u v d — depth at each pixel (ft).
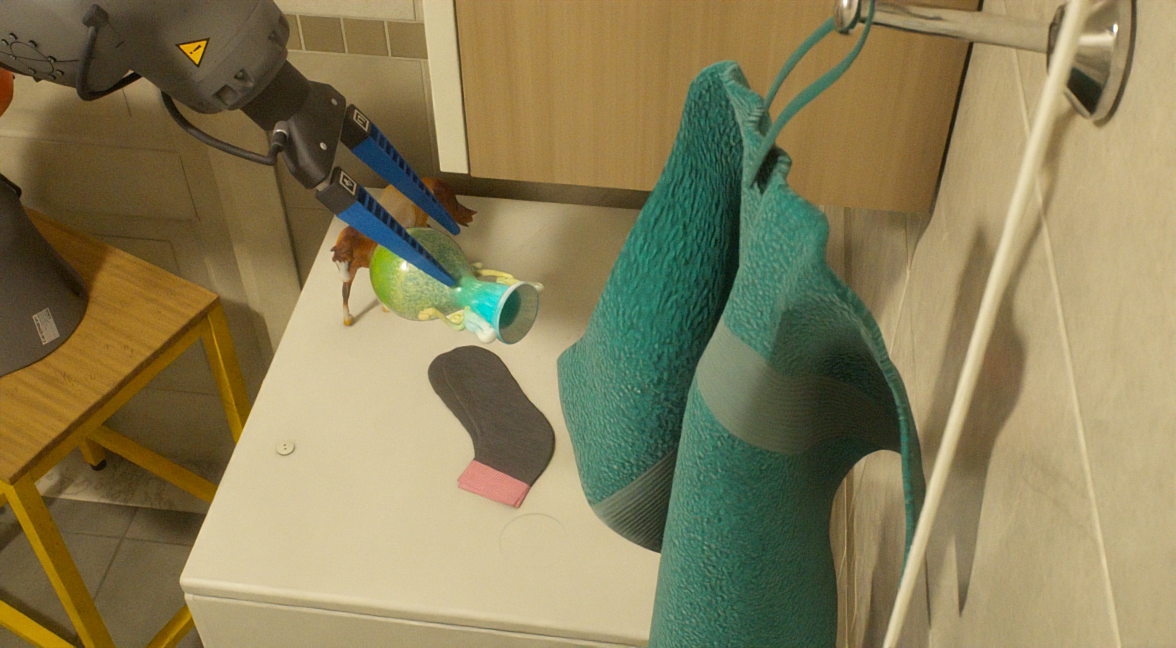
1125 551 1.194
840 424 2.001
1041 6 1.735
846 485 3.569
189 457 7.832
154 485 7.739
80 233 6.145
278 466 4.332
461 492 4.249
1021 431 1.634
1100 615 1.252
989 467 1.799
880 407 1.945
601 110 2.417
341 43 5.116
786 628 1.998
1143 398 1.183
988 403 1.843
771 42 2.266
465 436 4.419
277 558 4.069
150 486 7.734
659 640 2.039
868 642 2.847
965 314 2.075
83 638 5.974
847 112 2.346
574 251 5.091
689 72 2.332
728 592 1.892
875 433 2.044
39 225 6.189
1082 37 1.330
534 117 2.450
